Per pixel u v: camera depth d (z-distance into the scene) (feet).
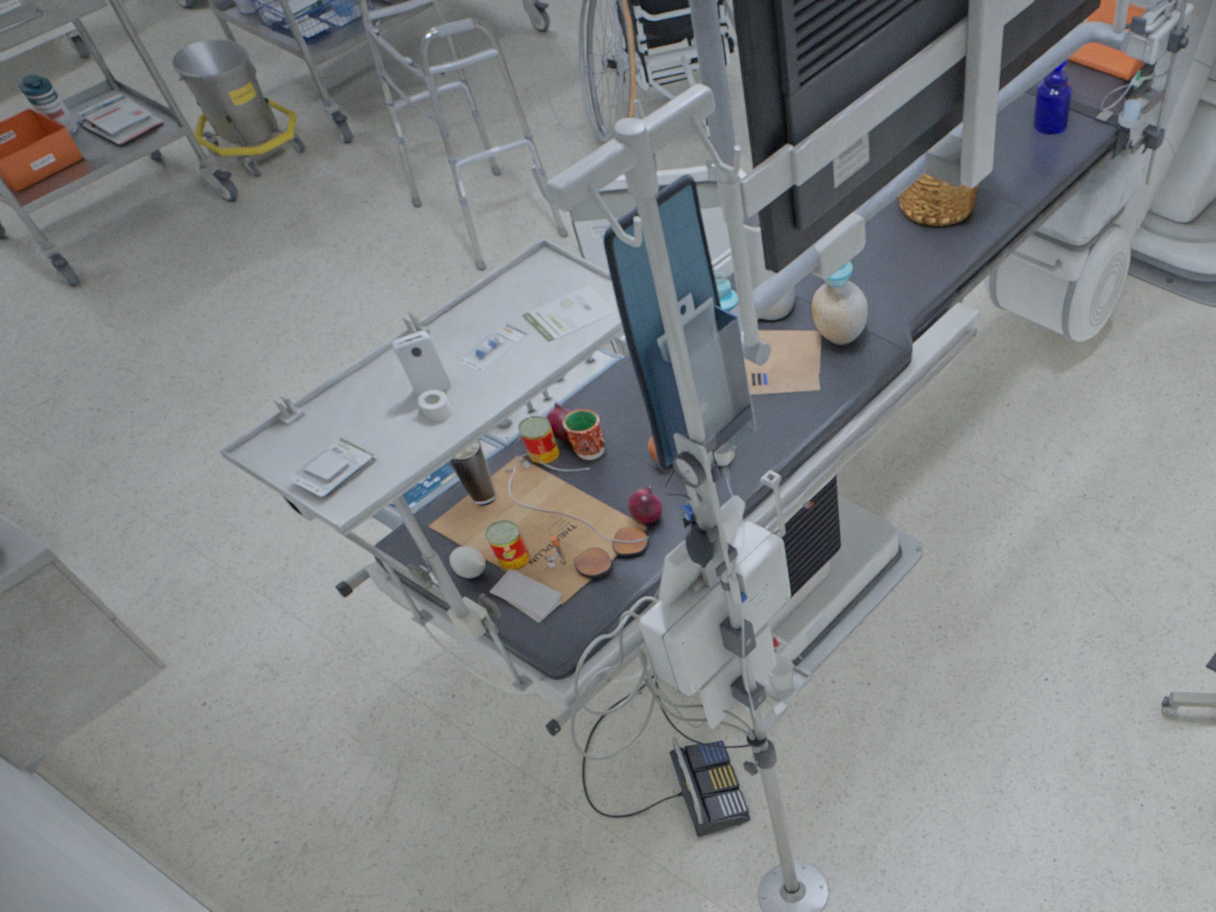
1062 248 12.238
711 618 6.388
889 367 9.171
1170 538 12.136
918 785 10.451
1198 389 13.395
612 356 9.512
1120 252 12.607
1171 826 10.227
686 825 10.207
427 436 5.887
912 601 11.656
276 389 13.225
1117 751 10.666
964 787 10.442
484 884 9.877
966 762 10.592
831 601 11.146
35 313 13.835
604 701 10.943
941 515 12.312
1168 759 10.619
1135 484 12.569
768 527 8.568
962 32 7.291
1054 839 10.149
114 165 13.905
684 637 6.255
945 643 11.361
